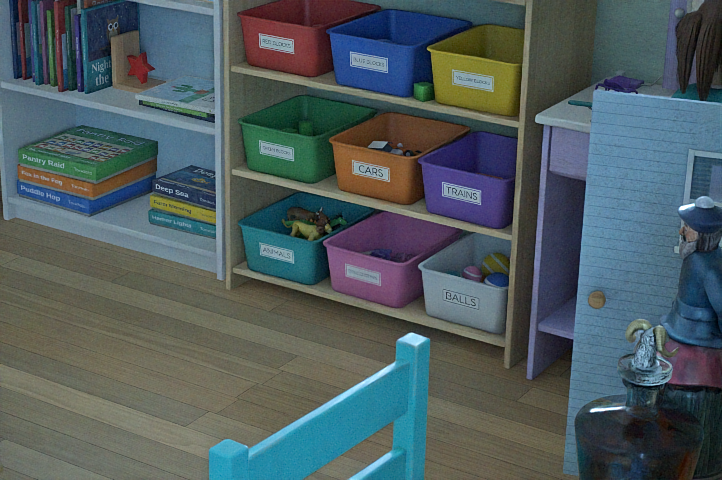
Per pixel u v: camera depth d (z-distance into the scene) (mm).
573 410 2059
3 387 3387
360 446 3179
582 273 1988
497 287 3494
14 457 3105
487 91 3359
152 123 4325
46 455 3115
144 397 3358
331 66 3658
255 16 3718
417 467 1925
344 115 3910
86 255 4104
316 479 3052
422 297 3746
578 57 3480
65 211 4208
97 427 3229
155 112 3949
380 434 3228
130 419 3264
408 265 3633
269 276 3845
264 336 3661
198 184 4094
